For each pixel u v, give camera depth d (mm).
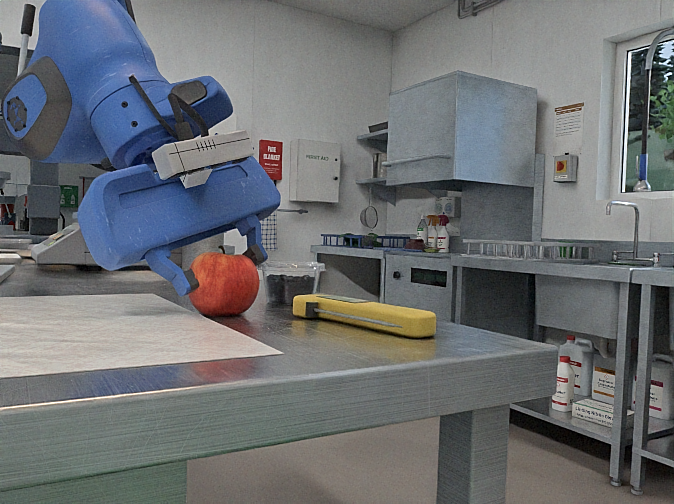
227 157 507
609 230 3064
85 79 529
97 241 475
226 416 305
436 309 3207
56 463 263
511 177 3289
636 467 2192
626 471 2414
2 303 568
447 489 450
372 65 4713
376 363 363
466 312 3162
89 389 284
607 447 2692
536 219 3414
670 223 2780
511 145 3276
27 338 400
